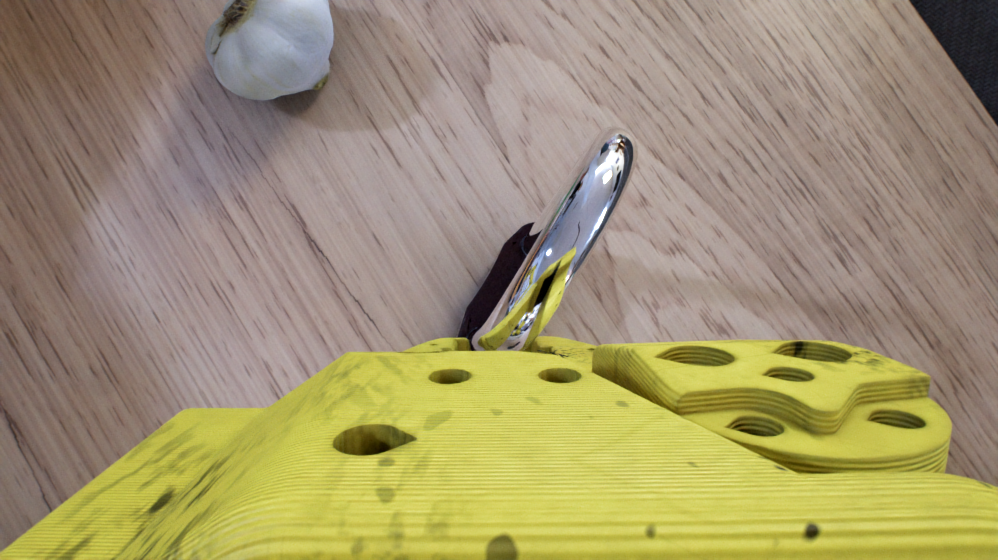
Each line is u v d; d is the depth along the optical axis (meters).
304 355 0.214
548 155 0.230
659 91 0.237
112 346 0.209
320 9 0.193
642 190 0.232
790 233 0.235
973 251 0.240
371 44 0.230
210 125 0.221
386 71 0.229
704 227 0.232
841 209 0.238
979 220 0.242
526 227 0.191
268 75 0.191
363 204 0.222
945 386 0.232
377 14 0.232
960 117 0.247
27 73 0.218
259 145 0.222
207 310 0.213
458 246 0.223
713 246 0.231
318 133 0.224
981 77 0.315
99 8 0.223
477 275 0.223
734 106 0.239
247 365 0.212
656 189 0.232
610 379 0.057
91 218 0.214
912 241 0.238
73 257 0.212
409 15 0.233
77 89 0.219
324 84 0.221
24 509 0.201
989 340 0.236
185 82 0.223
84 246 0.213
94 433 0.206
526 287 0.083
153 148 0.219
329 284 0.218
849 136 0.242
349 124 0.226
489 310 0.187
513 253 0.190
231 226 0.218
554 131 0.232
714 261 0.231
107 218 0.214
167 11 0.225
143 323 0.211
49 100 0.218
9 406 0.204
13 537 0.199
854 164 0.240
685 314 0.227
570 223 0.081
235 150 0.221
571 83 0.235
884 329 0.233
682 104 0.237
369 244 0.221
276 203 0.220
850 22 0.248
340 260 0.219
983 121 0.248
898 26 0.250
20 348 0.207
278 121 0.224
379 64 0.229
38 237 0.212
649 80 0.237
